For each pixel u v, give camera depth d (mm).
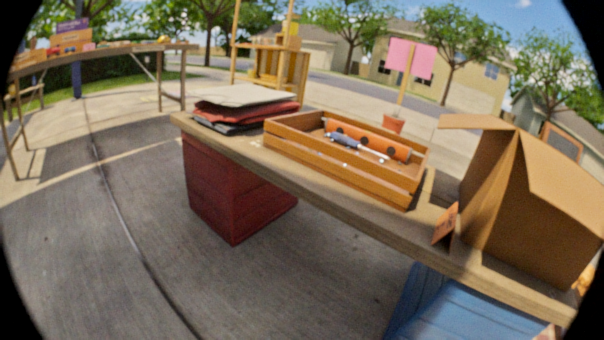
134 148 1323
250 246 815
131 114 1958
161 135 1580
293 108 815
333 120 725
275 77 2402
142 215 819
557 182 164
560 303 178
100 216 732
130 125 1684
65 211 668
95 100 2407
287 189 484
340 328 566
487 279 270
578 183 153
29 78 2297
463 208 430
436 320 366
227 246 791
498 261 305
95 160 1090
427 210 439
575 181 157
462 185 531
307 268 766
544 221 237
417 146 624
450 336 348
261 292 647
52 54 671
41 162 890
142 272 590
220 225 783
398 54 1779
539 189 164
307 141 505
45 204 638
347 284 721
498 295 258
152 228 774
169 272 627
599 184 136
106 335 353
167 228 796
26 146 907
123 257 611
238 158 556
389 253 880
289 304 624
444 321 354
